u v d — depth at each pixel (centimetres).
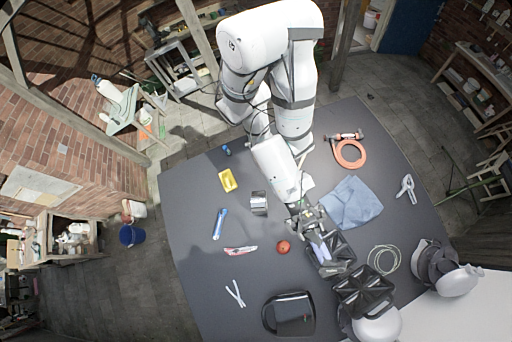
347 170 82.3
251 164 92.1
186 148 196.1
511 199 76.2
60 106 81.0
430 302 44.0
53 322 131.3
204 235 82.6
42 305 145.0
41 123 68.5
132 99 148.2
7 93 41.0
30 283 159.4
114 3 113.5
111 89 136.4
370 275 50.7
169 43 149.0
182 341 118.8
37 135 64.9
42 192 82.6
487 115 114.2
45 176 73.7
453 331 24.1
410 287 55.6
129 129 183.5
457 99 158.1
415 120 160.6
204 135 198.1
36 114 64.4
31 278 168.6
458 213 115.2
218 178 92.4
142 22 113.9
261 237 78.1
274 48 21.1
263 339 59.6
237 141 98.7
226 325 64.5
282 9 18.3
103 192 127.7
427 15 124.5
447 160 136.6
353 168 80.9
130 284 147.2
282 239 76.2
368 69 199.7
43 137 69.7
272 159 42.7
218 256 77.8
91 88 126.0
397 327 31.7
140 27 159.0
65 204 113.9
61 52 84.3
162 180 98.4
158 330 125.1
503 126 102.4
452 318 28.9
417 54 200.8
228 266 75.4
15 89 45.0
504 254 45.8
